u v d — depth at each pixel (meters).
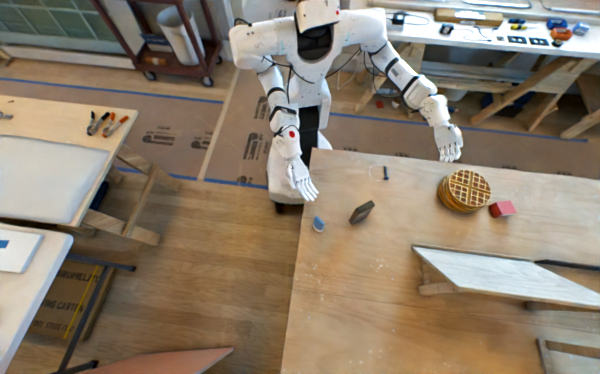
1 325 0.932
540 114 2.089
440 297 0.886
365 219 1.007
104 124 1.308
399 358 0.809
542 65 2.091
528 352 0.817
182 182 2.040
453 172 1.016
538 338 0.834
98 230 1.868
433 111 0.944
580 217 1.015
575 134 2.173
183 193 1.998
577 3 1.686
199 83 2.509
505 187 1.071
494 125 2.300
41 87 2.477
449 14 1.625
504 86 2.044
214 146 2.189
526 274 0.787
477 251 0.937
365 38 0.819
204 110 2.361
